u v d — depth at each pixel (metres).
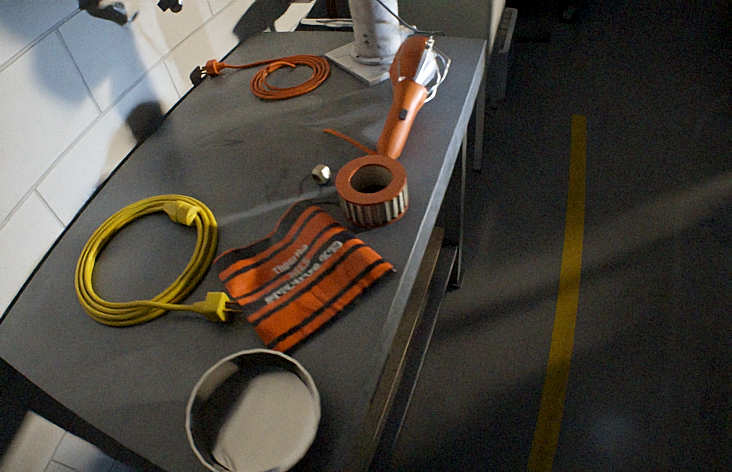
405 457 1.255
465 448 1.246
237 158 0.789
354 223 0.647
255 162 0.773
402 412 1.125
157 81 0.899
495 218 1.794
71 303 0.625
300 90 0.897
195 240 0.673
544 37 2.660
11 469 0.653
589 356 1.363
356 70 0.902
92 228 0.730
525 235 1.718
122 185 0.795
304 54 1.014
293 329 0.542
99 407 0.506
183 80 0.974
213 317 0.551
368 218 0.632
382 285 0.576
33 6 0.574
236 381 0.498
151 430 0.482
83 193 0.779
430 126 0.771
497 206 1.833
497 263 1.655
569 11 2.749
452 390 1.371
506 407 1.307
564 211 1.767
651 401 1.220
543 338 1.434
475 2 1.378
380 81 0.885
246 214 0.693
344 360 0.516
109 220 0.715
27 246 0.673
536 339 1.436
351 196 0.615
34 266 0.693
